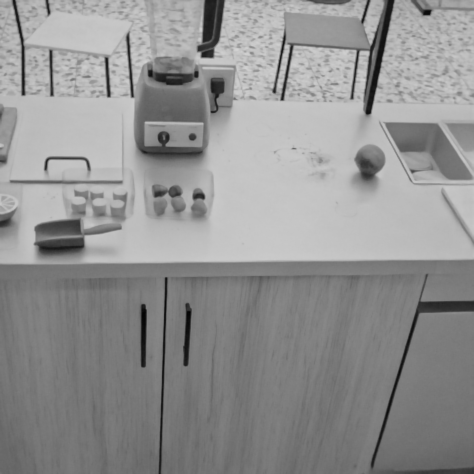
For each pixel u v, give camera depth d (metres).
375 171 1.892
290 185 1.857
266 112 2.144
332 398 1.942
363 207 1.807
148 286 1.650
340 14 5.317
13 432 1.880
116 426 1.911
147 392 1.850
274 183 1.858
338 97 4.295
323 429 2.012
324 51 4.788
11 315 1.655
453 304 1.836
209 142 1.988
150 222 1.692
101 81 4.216
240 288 1.684
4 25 4.709
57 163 1.835
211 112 2.112
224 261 1.605
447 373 1.940
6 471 1.966
